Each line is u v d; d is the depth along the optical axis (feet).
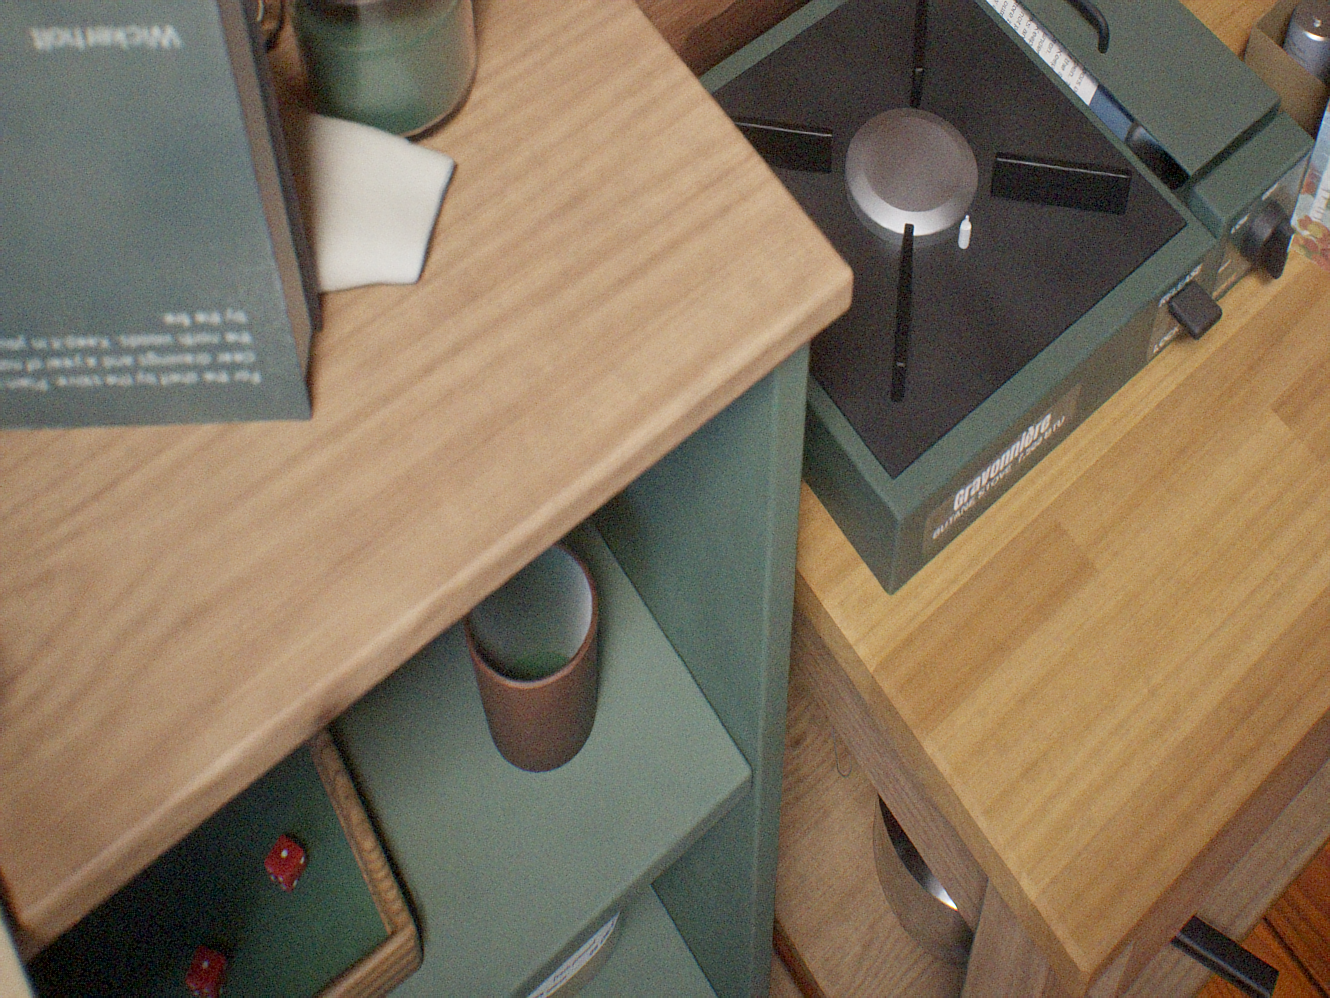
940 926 4.610
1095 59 3.411
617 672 3.174
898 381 2.950
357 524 2.043
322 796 2.999
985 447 2.961
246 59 1.871
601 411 2.144
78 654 1.939
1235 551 3.128
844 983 4.698
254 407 2.100
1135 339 3.193
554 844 2.988
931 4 3.547
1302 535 3.151
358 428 2.119
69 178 1.840
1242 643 3.024
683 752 3.090
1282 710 2.954
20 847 1.813
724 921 3.622
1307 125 3.644
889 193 3.199
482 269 2.264
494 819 3.010
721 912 3.616
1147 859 2.799
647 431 2.132
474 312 2.224
